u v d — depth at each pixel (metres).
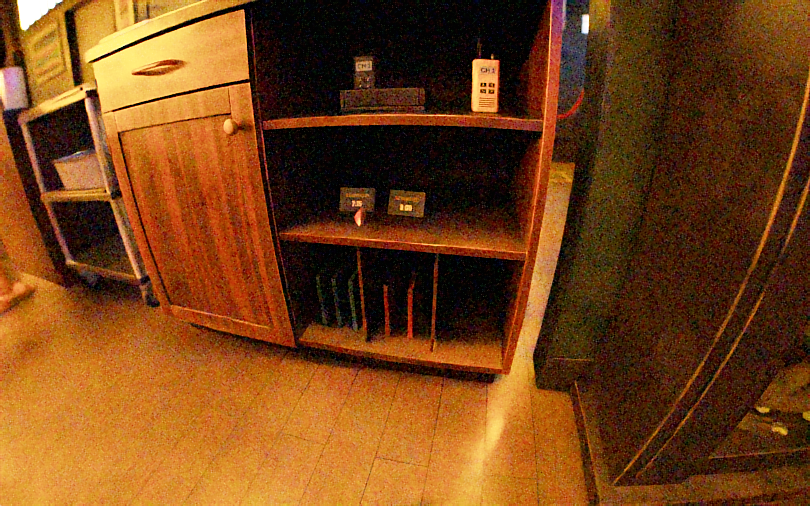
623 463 0.475
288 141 0.711
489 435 0.690
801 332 0.276
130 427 0.656
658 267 0.484
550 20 0.418
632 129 0.496
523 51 0.701
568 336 0.717
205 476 0.576
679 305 0.410
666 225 0.466
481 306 0.969
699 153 0.372
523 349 0.944
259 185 0.644
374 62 0.659
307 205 0.838
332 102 0.906
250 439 0.676
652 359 0.464
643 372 0.485
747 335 0.294
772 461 0.410
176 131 0.637
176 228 0.766
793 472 0.391
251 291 0.794
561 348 0.737
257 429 0.703
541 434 0.677
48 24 2.076
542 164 0.523
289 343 0.838
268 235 0.694
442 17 0.668
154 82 0.587
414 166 1.049
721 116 0.315
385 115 0.552
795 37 0.178
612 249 0.603
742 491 0.402
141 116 0.633
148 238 0.814
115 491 0.499
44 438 0.564
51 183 1.109
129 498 0.494
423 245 0.649
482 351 0.798
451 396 0.803
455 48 0.857
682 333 0.393
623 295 0.611
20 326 0.954
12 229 1.172
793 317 0.266
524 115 0.630
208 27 0.511
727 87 0.296
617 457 0.503
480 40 0.606
